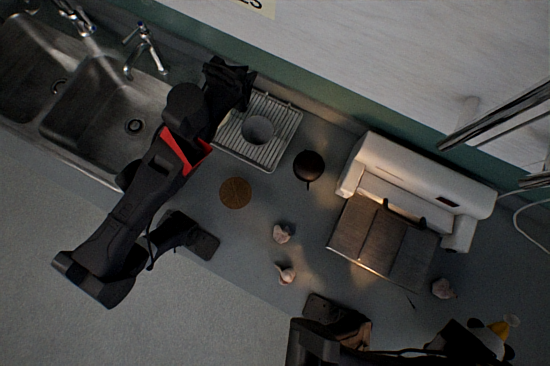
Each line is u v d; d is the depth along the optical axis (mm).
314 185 879
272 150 902
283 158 900
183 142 465
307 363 444
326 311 774
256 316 1595
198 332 1566
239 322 1585
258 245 827
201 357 1534
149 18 925
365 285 804
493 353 522
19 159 879
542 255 838
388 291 801
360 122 863
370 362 403
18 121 988
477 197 736
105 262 398
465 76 208
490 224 859
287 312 780
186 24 854
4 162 1799
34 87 1135
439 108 248
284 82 880
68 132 1025
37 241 1675
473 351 536
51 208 1729
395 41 210
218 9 273
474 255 833
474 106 217
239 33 290
